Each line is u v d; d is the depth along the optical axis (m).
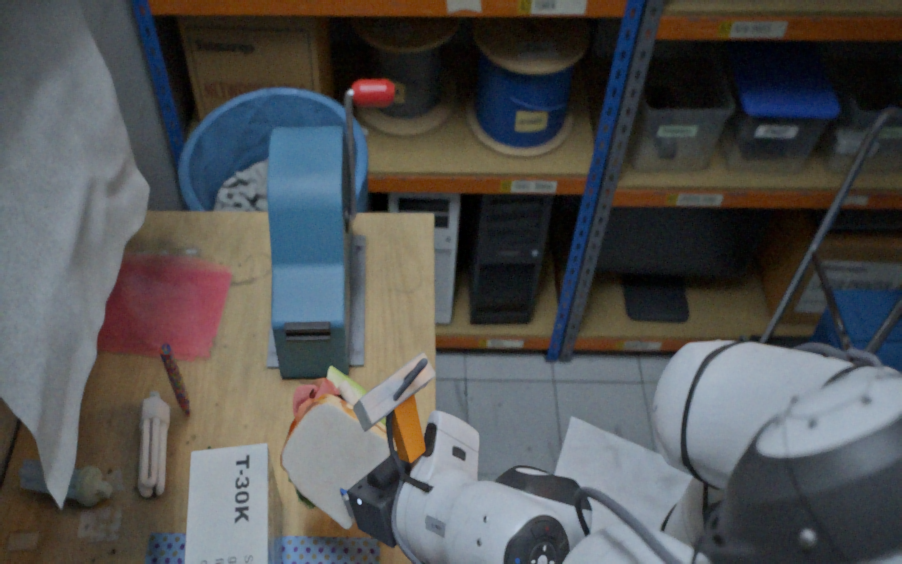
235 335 1.155
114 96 0.719
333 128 1.046
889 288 2.055
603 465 0.999
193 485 0.877
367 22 1.707
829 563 0.292
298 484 0.861
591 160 1.720
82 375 0.629
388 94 0.985
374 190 1.805
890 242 1.957
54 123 0.617
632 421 2.149
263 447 0.901
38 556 0.977
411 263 1.225
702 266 2.122
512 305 2.138
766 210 1.963
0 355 0.534
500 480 0.685
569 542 0.618
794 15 1.464
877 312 1.824
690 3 1.472
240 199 1.571
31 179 0.584
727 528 0.340
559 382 2.221
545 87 1.673
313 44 1.582
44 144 0.604
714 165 1.806
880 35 1.485
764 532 0.315
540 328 2.190
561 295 2.047
